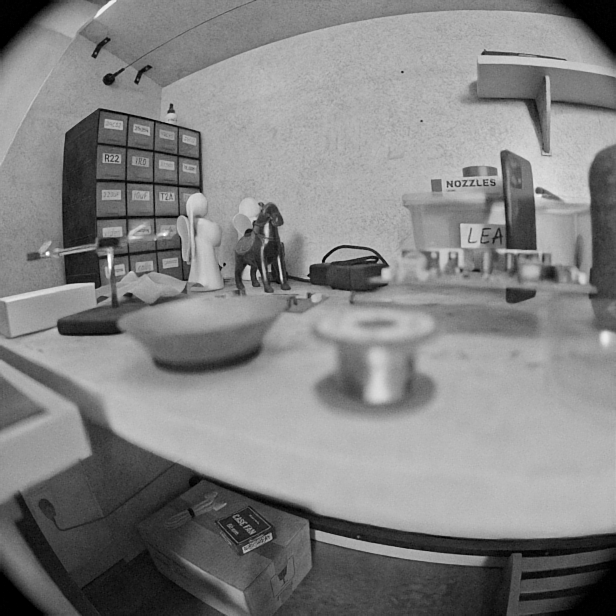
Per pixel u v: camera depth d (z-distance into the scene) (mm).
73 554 607
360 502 106
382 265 456
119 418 160
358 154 645
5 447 102
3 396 137
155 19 546
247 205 661
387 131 610
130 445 808
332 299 410
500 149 526
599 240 186
